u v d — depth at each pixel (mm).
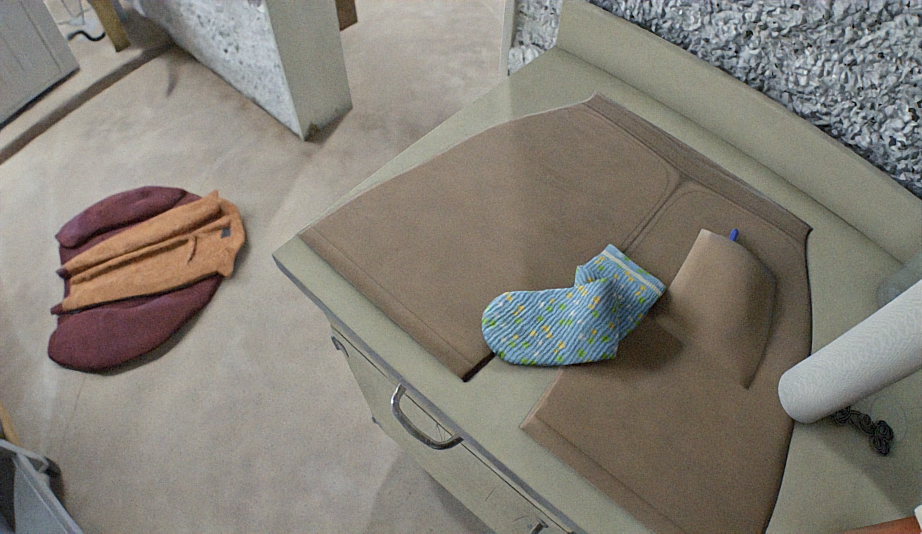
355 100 2066
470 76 2157
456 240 586
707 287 548
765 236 599
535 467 460
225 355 1471
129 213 1705
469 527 1241
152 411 1368
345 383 1439
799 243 597
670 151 670
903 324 331
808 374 448
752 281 550
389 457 1333
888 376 360
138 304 1538
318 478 1296
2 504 991
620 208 616
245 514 1235
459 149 663
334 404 1406
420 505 1269
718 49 647
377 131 1967
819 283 569
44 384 1388
